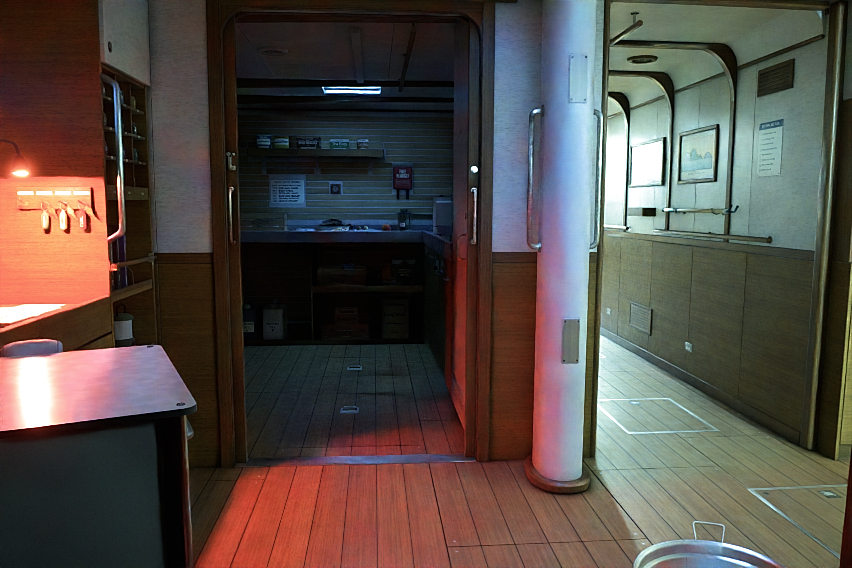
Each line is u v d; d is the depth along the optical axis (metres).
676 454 3.076
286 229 5.680
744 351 3.663
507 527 2.371
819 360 3.056
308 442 3.227
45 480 0.807
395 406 3.822
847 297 2.901
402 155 6.001
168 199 2.750
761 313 3.497
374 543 2.254
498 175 2.845
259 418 3.590
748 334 3.622
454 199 3.443
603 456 3.054
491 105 2.797
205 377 2.851
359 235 5.388
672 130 4.526
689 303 4.311
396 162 6.004
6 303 2.286
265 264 6.023
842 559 0.779
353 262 6.078
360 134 5.946
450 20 3.154
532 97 2.816
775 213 3.366
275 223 5.453
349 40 3.678
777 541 2.258
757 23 3.266
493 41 2.766
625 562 2.131
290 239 5.349
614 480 2.782
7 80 2.199
